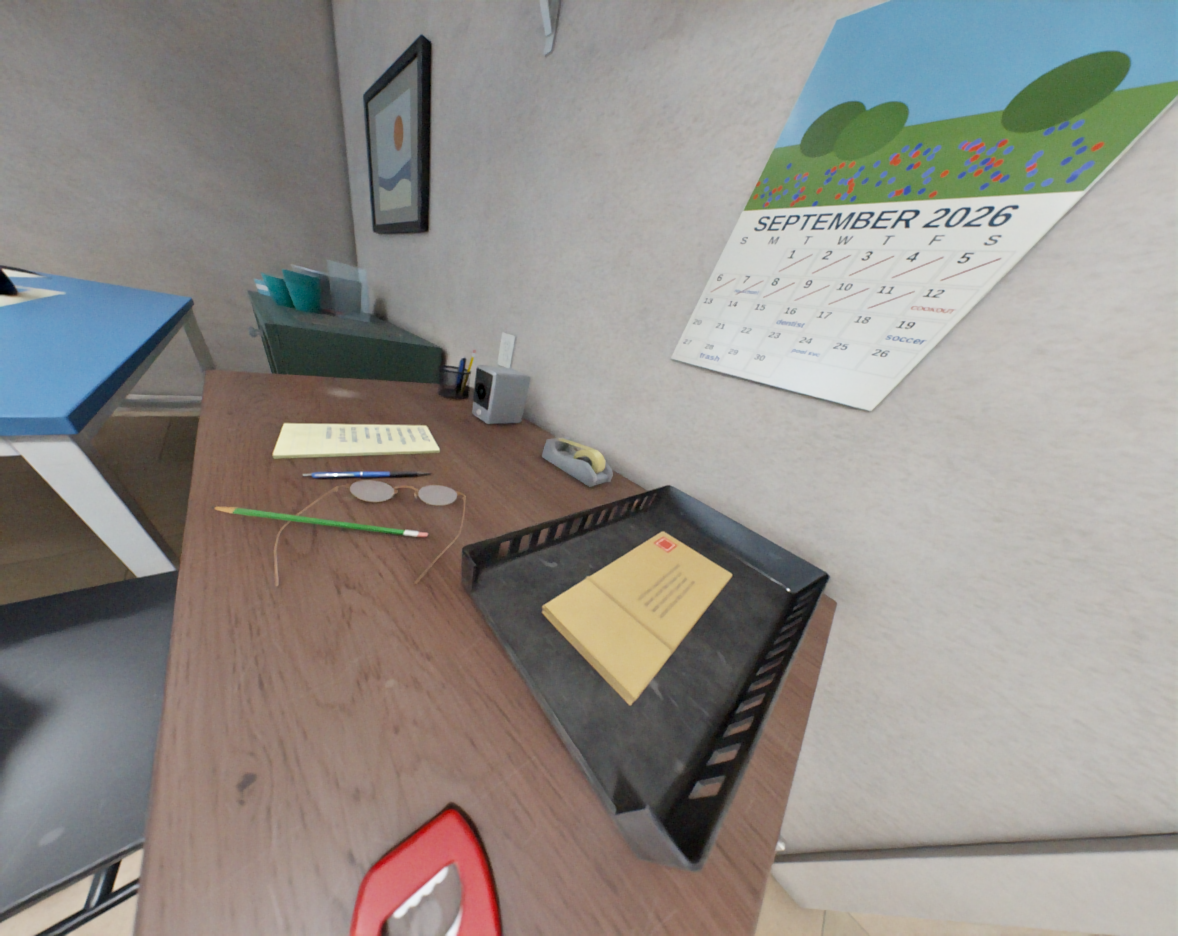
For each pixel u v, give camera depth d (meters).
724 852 0.170
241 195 1.298
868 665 0.411
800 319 0.377
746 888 0.160
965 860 0.371
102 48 0.974
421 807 0.159
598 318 0.600
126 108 1.051
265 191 1.329
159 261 1.276
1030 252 0.263
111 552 0.841
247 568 0.255
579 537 0.394
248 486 0.343
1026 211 0.257
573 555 0.360
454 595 0.278
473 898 0.132
